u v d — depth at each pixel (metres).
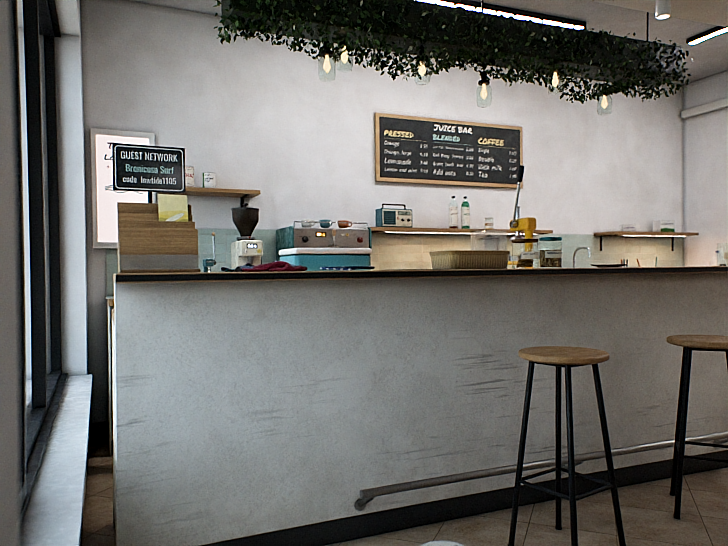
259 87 4.477
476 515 2.618
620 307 2.953
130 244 2.025
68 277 3.620
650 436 3.029
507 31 3.516
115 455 2.156
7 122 0.583
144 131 4.163
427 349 2.531
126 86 4.118
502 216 5.336
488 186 5.247
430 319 2.537
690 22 4.632
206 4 4.182
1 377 0.521
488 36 3.465
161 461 2.114
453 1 4.109
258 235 4.466
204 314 2.170
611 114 5.827
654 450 3.039
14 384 0.598
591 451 2.881
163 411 2.116
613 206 5.842
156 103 4.193
